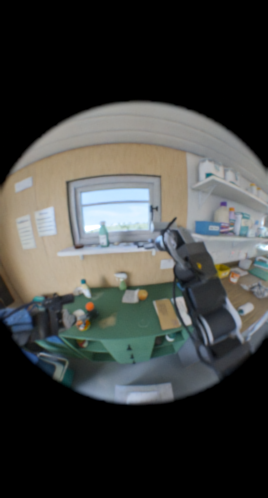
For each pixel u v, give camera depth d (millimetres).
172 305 560
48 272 657
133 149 440
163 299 617
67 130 234
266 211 589
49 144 271
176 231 207
